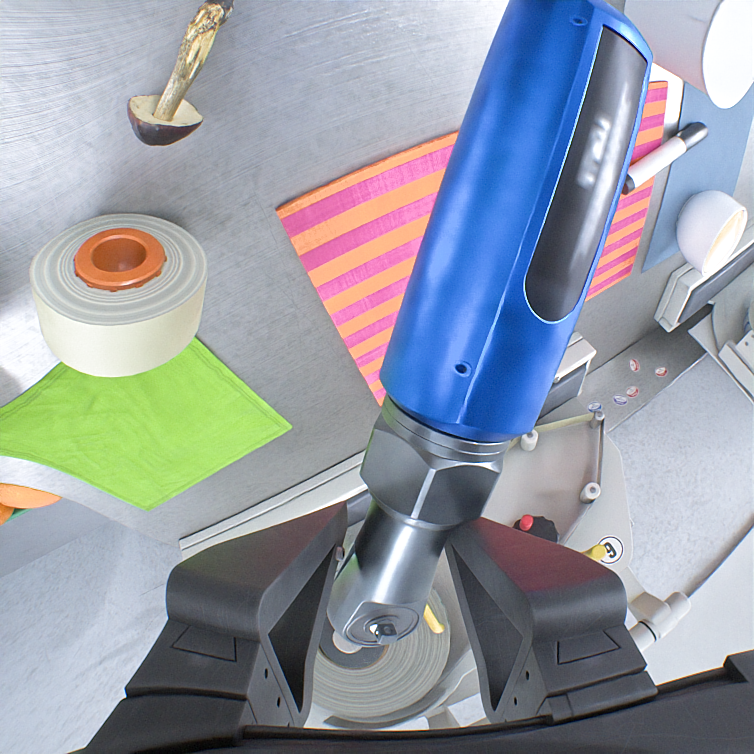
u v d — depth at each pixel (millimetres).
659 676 338
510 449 470
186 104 129
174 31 106
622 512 407
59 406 183
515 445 472
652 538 472
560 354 91
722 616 363
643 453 547
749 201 514
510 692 62
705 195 368
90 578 478
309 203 198
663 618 298
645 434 563
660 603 314
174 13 102
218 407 267
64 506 409
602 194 80
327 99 168
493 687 75
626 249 392
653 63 233
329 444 374
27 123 101
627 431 571
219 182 169
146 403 227
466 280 84
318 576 101
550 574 70
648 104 259
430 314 89
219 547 73
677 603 305
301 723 64
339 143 187
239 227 191
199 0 103
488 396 86
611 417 554
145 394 222
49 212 121
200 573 59
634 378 585
